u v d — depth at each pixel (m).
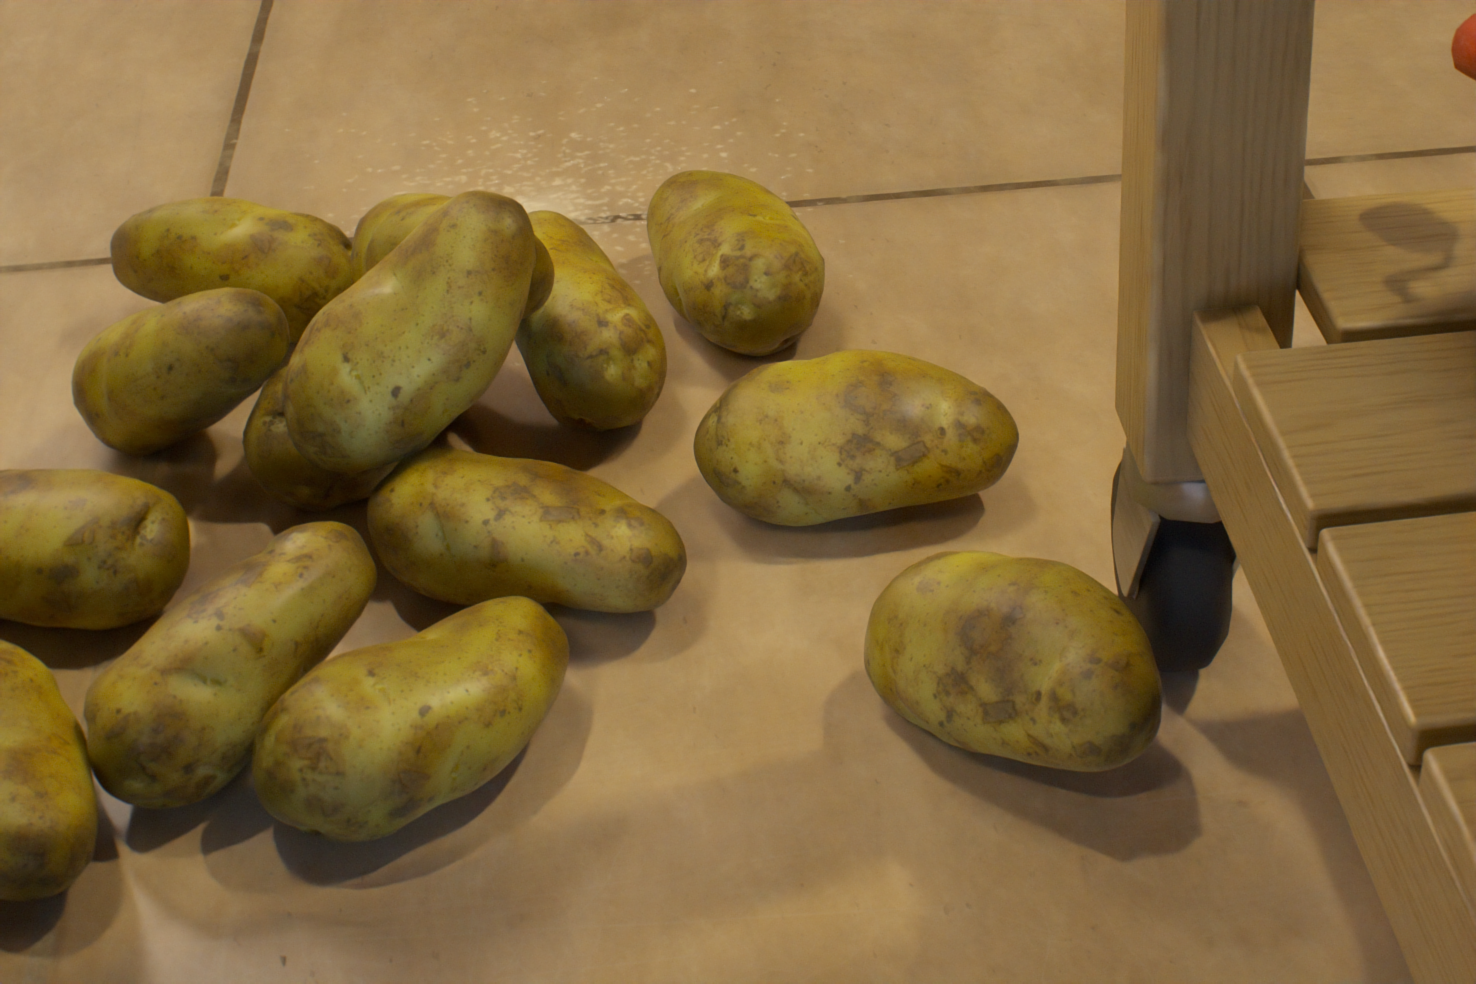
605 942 0.619
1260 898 0.625
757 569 0.764
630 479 0.811
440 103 1.079
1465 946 0.423
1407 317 0.583
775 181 1.001
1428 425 0.540
